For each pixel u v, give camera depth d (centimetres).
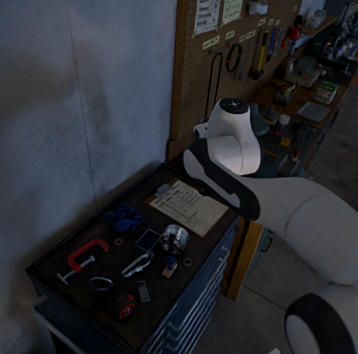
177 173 149.7
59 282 100.0
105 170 125.2
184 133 161.9
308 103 240.4
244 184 53.1
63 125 97.0
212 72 160.9
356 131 404.4
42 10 76.4
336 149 363.9
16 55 75.4
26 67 78.9
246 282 213.5
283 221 47.6
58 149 99.2
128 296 91.5
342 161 344.9
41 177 97.9
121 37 102.9
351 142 380.3
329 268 40.8
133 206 129.8
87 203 123.9
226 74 177.7
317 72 283.3
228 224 126.9
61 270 103.5
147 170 155.1
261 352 178.5
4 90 76.4
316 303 39.3
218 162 60.2
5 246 96.8
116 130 120.8
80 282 100.7
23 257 105.6
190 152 64.5
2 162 84.0
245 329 188.0
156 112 140.3
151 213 127.6
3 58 73.1
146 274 105.3
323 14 284.4
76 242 112.9
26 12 73.3
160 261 109.9
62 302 95.5
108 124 115.2
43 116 89.3
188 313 107.6
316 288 215.0
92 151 113.7
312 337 37.2
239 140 66.5
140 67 117.6
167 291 101.1
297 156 182.4
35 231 105.4
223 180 55.8
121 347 85.3
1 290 103.1
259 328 189.3
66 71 89.7
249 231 160.0
